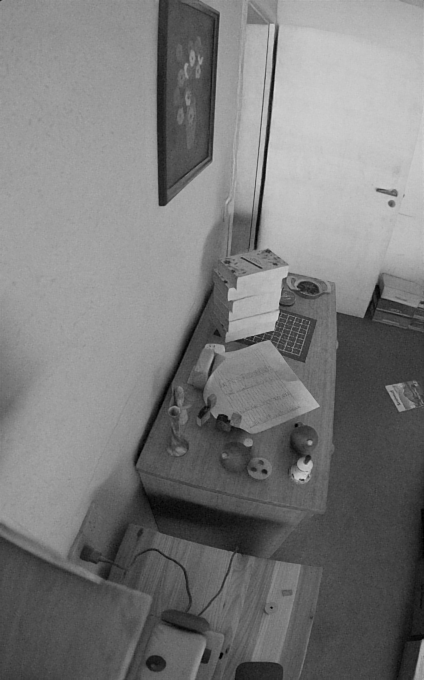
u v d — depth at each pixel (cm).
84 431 56.5
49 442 45.8
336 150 183.3
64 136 33.1
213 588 70.6
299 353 110.3
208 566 74.6
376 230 211.6
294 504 76.2
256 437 89.0
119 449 74.5
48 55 24.3
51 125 30.2
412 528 147.0
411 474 169.8
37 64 23.7
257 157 204.0
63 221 38.8
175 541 78.9
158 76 47.9
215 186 107.7
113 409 67.5
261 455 85.4
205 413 89.3
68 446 51.6
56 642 20.1
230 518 93.2
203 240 109.0
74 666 18.7
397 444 184.1
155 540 78.7
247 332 113.4
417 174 191.7
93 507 62.4
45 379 42.7
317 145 184.7
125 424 75.6
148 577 71.6
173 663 39.0
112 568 72.3
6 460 36.1
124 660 19.9
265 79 166.6
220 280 101.9
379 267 229.3
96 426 61.0
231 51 83.1
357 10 125.0
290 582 71.7
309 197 210.2
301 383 102.1
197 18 51.2
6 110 23.2
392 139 166.7
